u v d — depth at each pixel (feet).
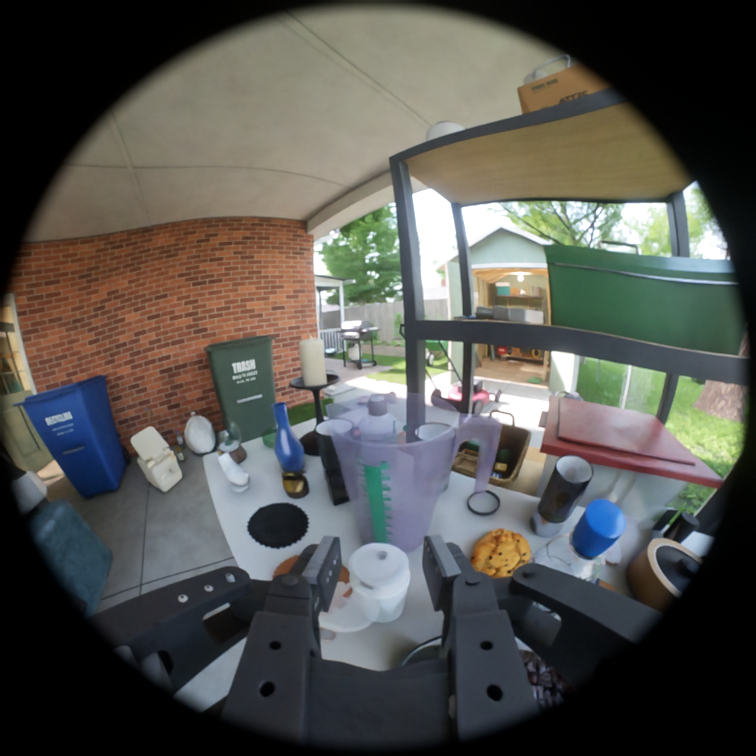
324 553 0.215
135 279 3.650
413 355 1.582
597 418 1.071
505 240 9.215
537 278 14.690
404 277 1.479
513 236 8.770
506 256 9.535
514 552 0.615
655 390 5.263
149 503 2.651
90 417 1.974
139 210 2.297
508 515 0.932
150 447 3.399
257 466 1.575
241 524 0.952
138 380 4.472
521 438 1.994
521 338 1.020
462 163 1.086
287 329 8.809
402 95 1.494
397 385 12.142
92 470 1.780
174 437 5.708
